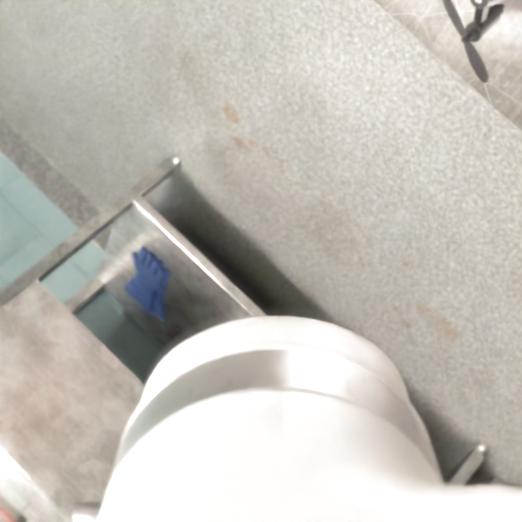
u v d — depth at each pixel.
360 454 0.174
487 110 1.777
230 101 2.286
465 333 2.250
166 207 2.821
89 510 0.212
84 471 2.142
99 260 3.053
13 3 2.665
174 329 2.830
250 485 0.159
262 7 2.004
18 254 2.980
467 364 2.322
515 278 2.016
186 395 0.199
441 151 1.924
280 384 0.193
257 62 2.129
